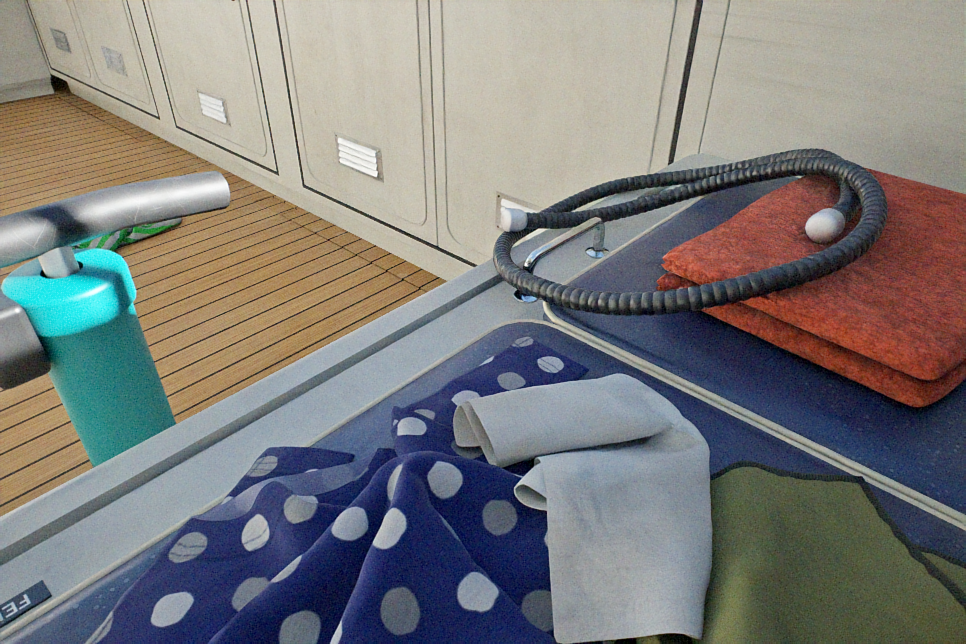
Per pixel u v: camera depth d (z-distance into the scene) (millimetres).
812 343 412
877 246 470
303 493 325
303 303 1351
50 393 1106
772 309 417
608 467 301
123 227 475
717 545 283
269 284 1413
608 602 251
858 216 512
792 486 335
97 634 265
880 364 391
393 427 353
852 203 492
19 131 2247
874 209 454
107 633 265
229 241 1578
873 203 462
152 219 486
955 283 427
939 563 297
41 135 2214
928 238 481
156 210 483
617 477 295
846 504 327
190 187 499
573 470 294
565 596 256
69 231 443
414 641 246
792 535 303
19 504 909
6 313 426
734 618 237
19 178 1895
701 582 253
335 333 1262
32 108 2473
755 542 276
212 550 297
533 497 292
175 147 2151
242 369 1166
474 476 296
